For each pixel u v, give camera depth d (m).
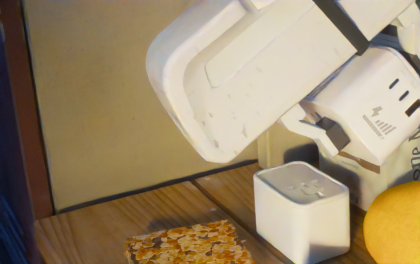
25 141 0.765
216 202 0.754
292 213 0.624
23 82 0.748
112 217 0.738
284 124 0.481
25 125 0.761
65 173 0.788
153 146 0.819
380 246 0.582
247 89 0.460
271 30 0.458
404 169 0.665
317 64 0.468
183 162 0.839
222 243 0.636
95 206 0.762
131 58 0.782
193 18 0.458
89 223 0.731
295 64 0.464
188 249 0.630
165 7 0.781
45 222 0.739
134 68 0.786
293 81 0.466
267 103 0.465
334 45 0.468
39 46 0.741
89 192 0.805
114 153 0.803
